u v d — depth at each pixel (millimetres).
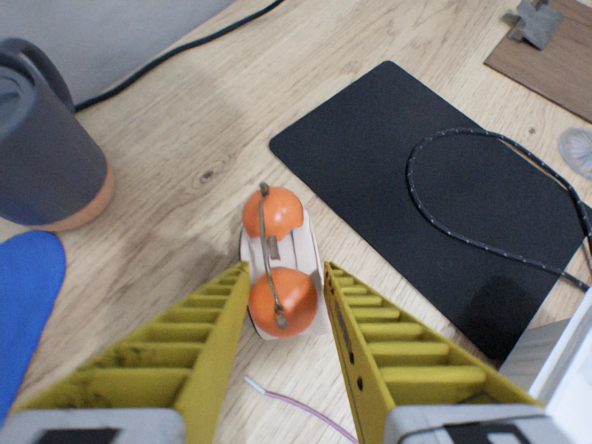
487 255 264
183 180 274
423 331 89
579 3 437
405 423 54
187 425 59
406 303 246
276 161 290
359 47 365
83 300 226
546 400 150
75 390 65
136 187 267
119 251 243
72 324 219
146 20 323
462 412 56
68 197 207
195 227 257
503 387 65
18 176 172
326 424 208
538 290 255
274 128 306
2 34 235
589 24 418
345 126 308
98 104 299
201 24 384
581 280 267
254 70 336
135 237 249
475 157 306
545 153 323
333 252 258
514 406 58
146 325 86
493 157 308
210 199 268
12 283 225
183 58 334
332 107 317
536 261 260
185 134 294
